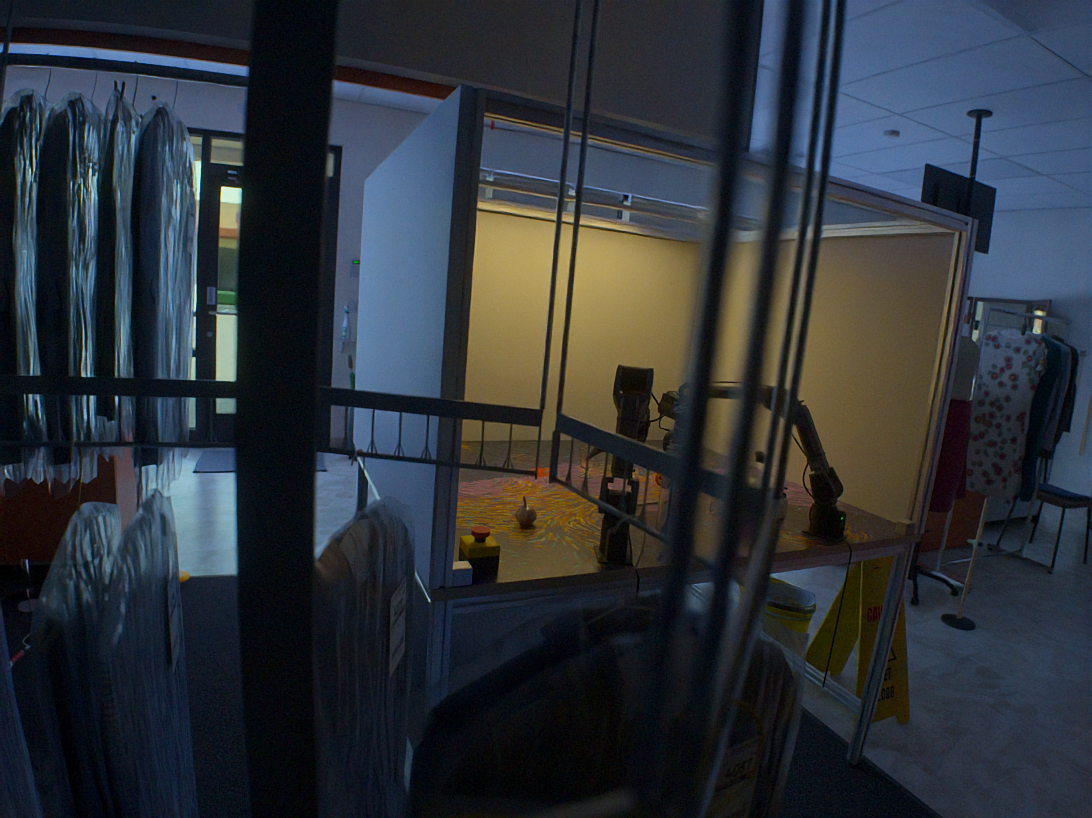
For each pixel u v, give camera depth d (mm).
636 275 2619
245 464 469
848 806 1779
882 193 1488
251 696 503
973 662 2672
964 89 3291
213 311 4761
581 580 1338
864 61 3161
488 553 1296
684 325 2767
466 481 1917
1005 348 3549
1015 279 6048
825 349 2164
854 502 2045
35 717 1732
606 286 2571
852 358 2060
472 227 1097
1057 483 5650
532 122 1105
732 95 150
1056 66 2764
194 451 4792
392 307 1576
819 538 1701
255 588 489
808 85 3606
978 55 2842
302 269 459
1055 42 2530
